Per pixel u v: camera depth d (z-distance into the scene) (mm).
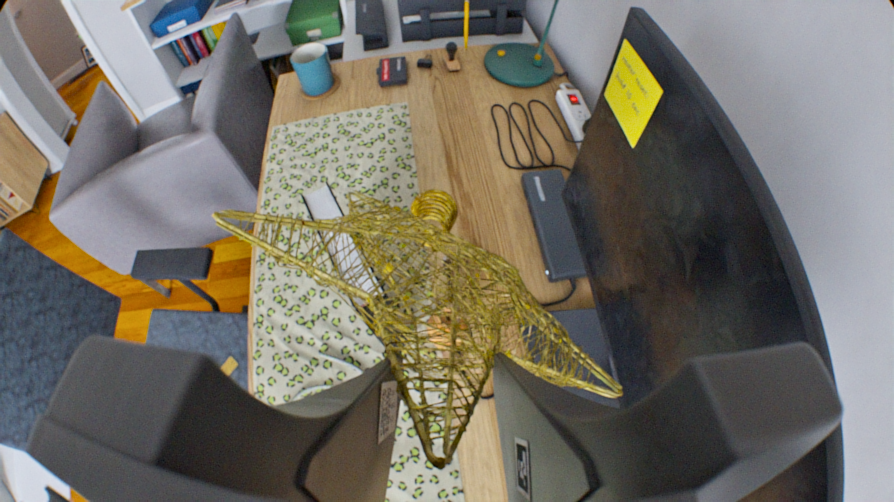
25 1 1117
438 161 697
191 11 1101
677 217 284
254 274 610
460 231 636
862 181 202
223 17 1157
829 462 119
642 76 288
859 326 219
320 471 53
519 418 93
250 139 1026
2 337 347
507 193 666
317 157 708
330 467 58
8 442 289
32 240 1538
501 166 691
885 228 179
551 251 587
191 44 1337
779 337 178
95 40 1160
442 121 739
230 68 932
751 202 195
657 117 284
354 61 833
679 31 431
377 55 900
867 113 173
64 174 779
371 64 825
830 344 262
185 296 1378
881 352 184
